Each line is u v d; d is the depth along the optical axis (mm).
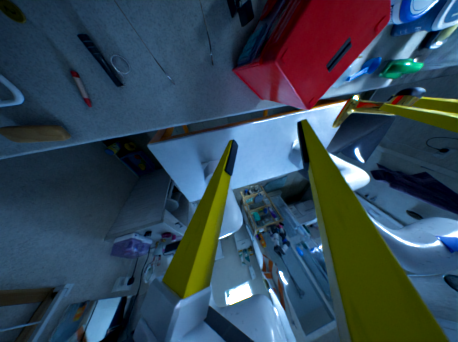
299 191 3148
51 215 582
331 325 1254
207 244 54
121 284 783
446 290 1298
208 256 54
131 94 260
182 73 260
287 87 177
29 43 185
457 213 1083
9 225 465
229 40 246
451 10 250
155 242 1023
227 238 2812
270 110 1293
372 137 1060
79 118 262
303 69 155
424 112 153
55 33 186
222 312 191
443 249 212
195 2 203
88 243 698
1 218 453
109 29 197
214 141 403
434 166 1166
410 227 256
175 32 219
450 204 1107
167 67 247
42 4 168
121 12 190
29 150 275
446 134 1071
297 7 124
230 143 87
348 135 991
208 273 53
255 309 173
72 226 648
